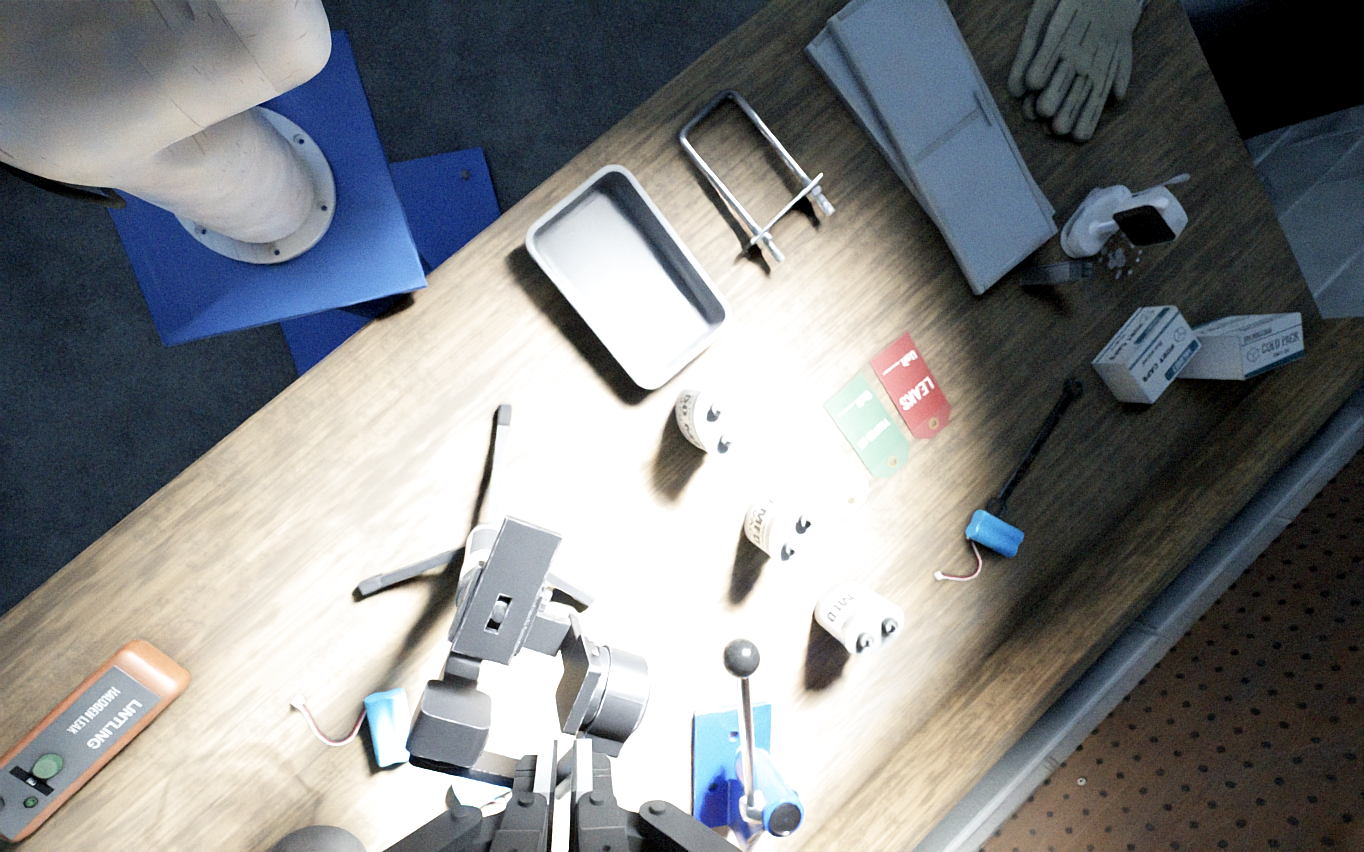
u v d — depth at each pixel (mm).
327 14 1364
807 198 743
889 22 717
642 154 690
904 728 872
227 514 633
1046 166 818
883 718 861
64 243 1299
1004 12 777
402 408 661
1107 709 779
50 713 590
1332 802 566
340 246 601
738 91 708
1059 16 775
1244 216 910
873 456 805
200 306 579
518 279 674
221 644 646
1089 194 833
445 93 1439
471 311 666
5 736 609
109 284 1326
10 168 337
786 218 740
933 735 852
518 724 734
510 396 687
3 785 582
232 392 1407
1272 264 934
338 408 646
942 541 849
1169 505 892
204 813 662
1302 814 573
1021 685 826
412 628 691
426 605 692
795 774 837
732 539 773
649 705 773
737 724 796
